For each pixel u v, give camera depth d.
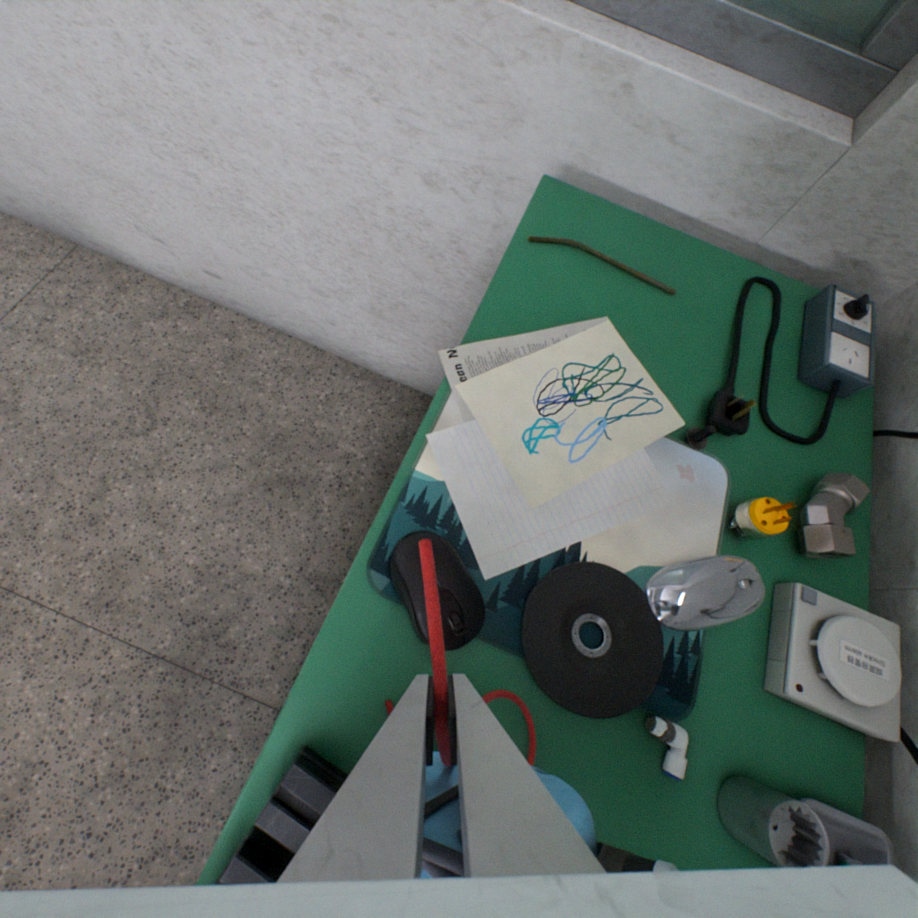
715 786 0.343
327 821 0.082
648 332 0.492
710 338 0.502
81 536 1.053
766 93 0.474
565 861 0.071
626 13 0.474
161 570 1.051
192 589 1.045
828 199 0.510
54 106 0.859
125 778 0.907
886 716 0.352
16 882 0.833
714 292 0.528
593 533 0.397
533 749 0.327
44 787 0.885
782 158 0.493
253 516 1.122
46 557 1.027
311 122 0.677
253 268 1.082
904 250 0.525
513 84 0.530
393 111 0.614
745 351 0.502
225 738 0.954
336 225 0.847
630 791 0.334
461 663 0.349
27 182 1.134
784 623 0.379
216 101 0.709
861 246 0.539
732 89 0.467
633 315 0.498
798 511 0.438
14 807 0.869
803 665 0.358
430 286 0.895
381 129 0.644
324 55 0.584
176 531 1.085
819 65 0.453
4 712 0.918
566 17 0.472
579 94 0.514
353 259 0.913
